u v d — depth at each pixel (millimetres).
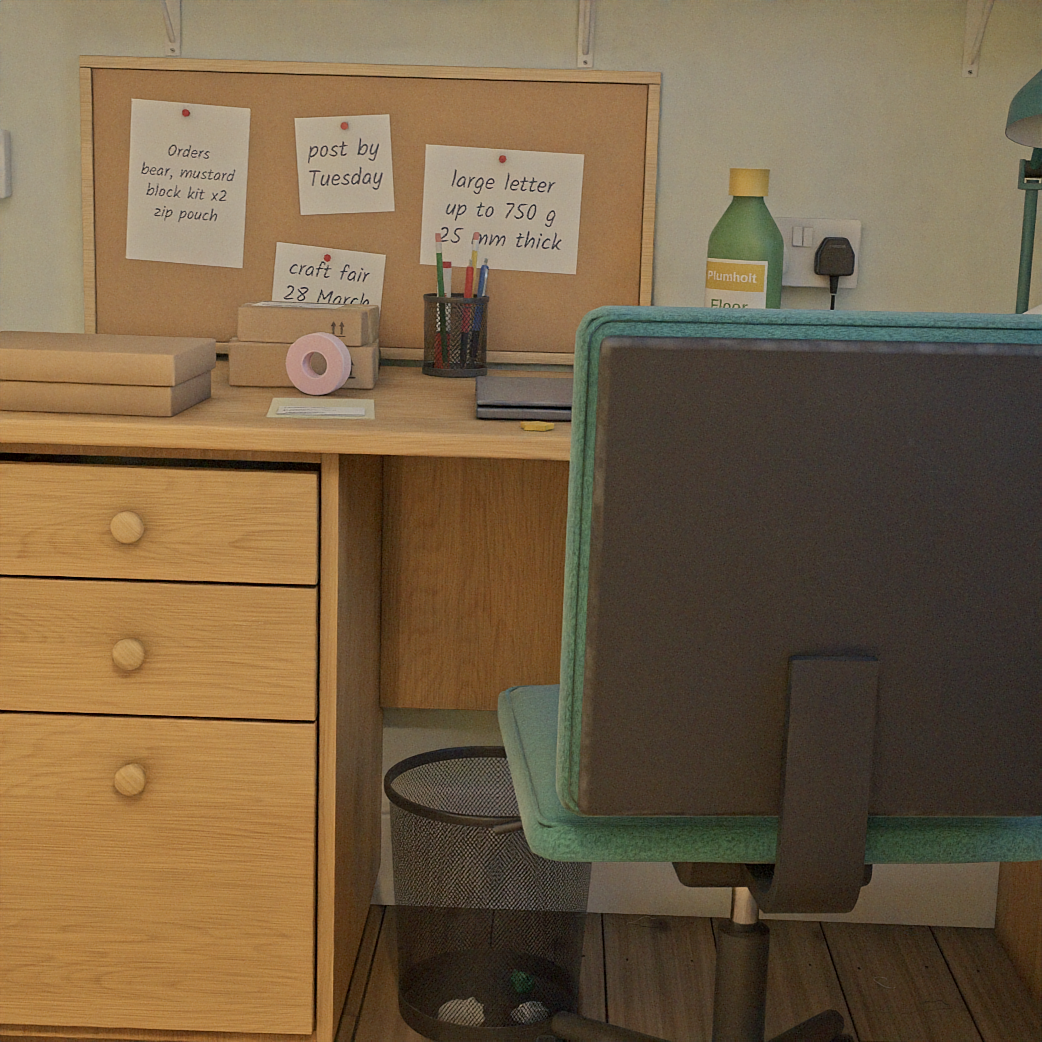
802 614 1491
